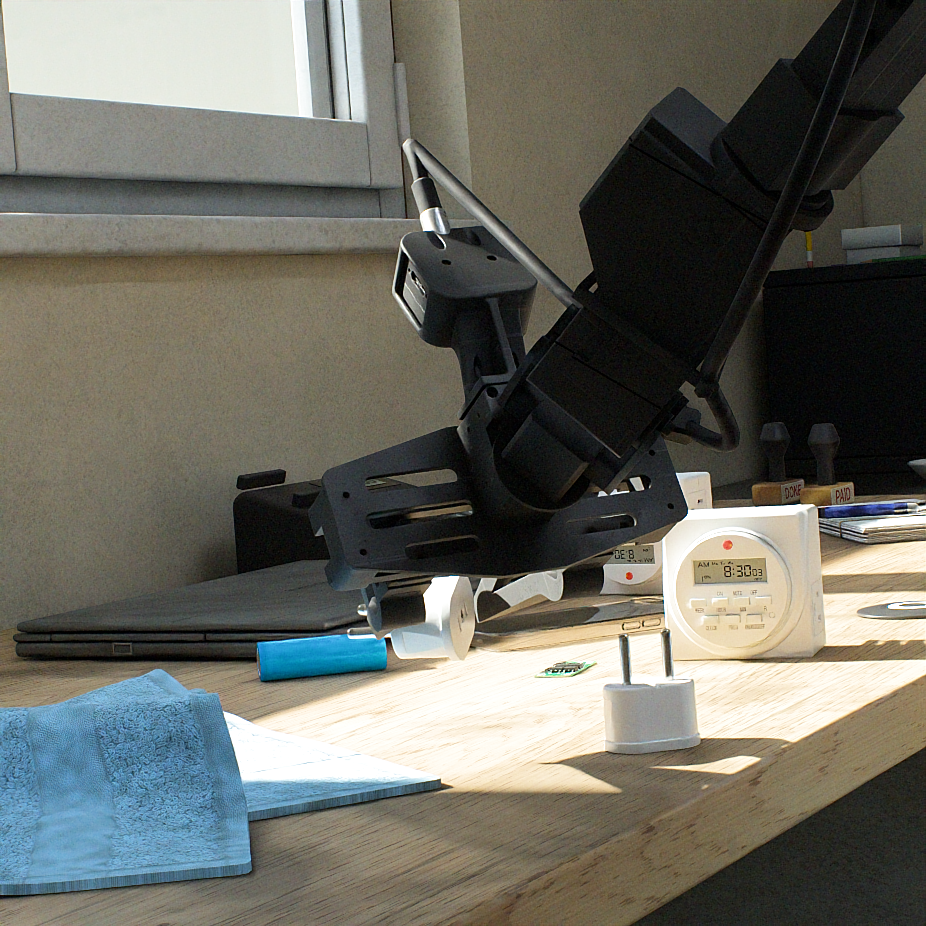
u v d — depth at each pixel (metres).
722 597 1.244
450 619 1.002
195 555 1.899
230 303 1.955
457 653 1.009
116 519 1.810
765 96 0.769
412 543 0.916
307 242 2.006
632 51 2.672
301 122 2.159
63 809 0.911
